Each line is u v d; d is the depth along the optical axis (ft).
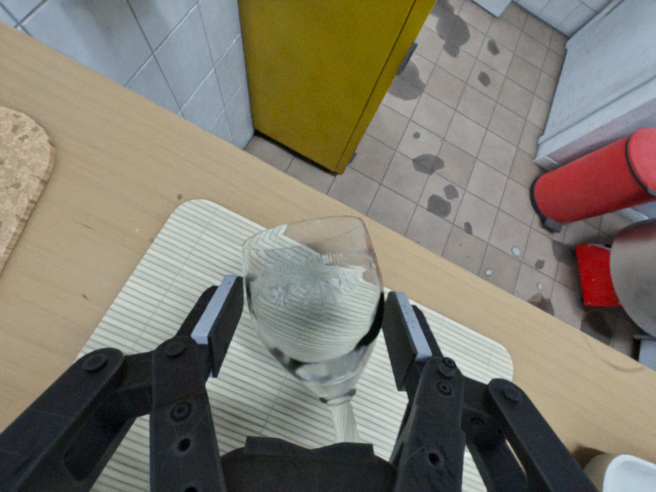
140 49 1.504
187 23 1.724
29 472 0.168
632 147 3.236
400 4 1.626
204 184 0.544
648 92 3.311
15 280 0.452
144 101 0.553
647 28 3.799
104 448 0.235
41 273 0.461
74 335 0.453
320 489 0.182
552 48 5.345
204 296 0.352
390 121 4.239
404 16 1.674
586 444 0.602
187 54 1.854
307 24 1.990
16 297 0.447
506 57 5.036
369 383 0.523
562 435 0.595
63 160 0.501
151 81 1.680
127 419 0.255
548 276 4.278
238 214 0.546
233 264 0.515
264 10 2.038
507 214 4.352
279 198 0.570
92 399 0.211
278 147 3.779
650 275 3.171
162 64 1.696
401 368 0.326
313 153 3.505
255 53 2.445
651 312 3.243
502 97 4.819
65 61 0.536
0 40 0.520
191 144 0.555
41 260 0.464
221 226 0.524
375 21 1.771
